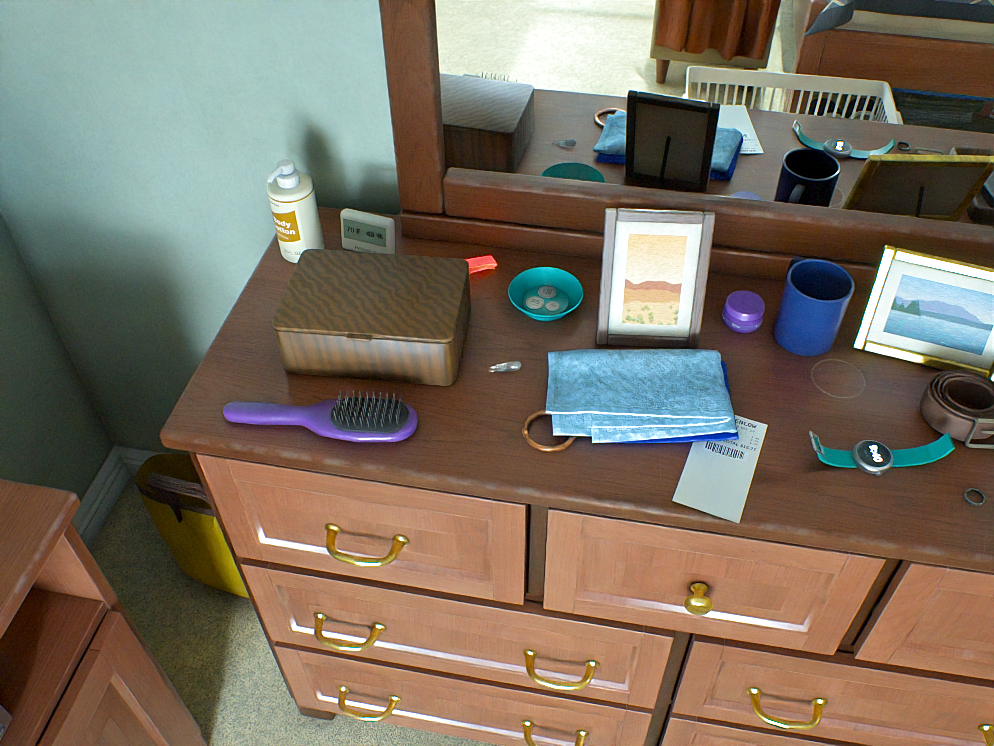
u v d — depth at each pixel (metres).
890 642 1.103
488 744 1.666
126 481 2.083
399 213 1.411
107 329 1.752
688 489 1.015
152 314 1.694
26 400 1.713
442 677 1.414
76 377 1.863
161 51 1.280
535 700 1.410
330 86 1.271
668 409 1.065
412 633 1.327
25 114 1.408
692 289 1.130
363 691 1.516
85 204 1.524
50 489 1.110
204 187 1.447
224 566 1.785
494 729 1.539
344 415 1.067
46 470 1.802
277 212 1.232
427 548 1.149
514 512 1.054
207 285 1.609
